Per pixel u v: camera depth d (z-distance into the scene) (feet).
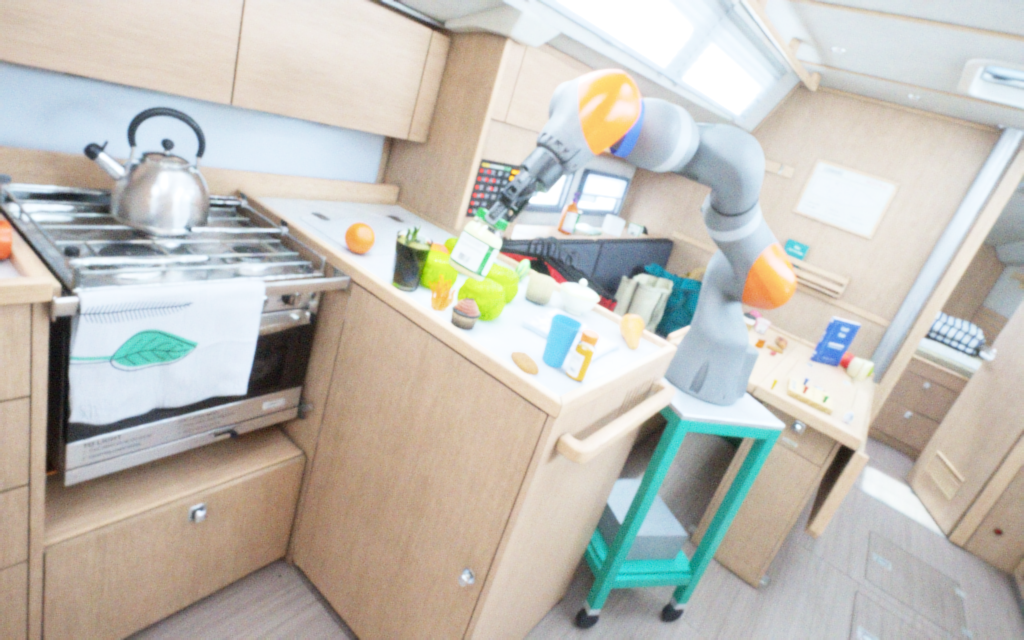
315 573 4.954
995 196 8.941
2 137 3.913
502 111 5.958
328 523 4.755
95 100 4.234
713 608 6.449
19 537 3.178
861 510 9.799
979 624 7.816
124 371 3.168
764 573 7.334
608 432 3.682
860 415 6.920
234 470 4.416
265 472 4.509
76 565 3.538
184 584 4.341
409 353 3.949
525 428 3.409
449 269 4.403
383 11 5.151
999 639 7.645
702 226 11.746
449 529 3.892
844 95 10.003
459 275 4.997
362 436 4.360
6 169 3.746
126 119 4.443
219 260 4.066
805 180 10.534
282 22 4.489
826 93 10.192
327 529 4.773
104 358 3.026
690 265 11.978
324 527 4.797
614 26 5.904
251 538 4.714
